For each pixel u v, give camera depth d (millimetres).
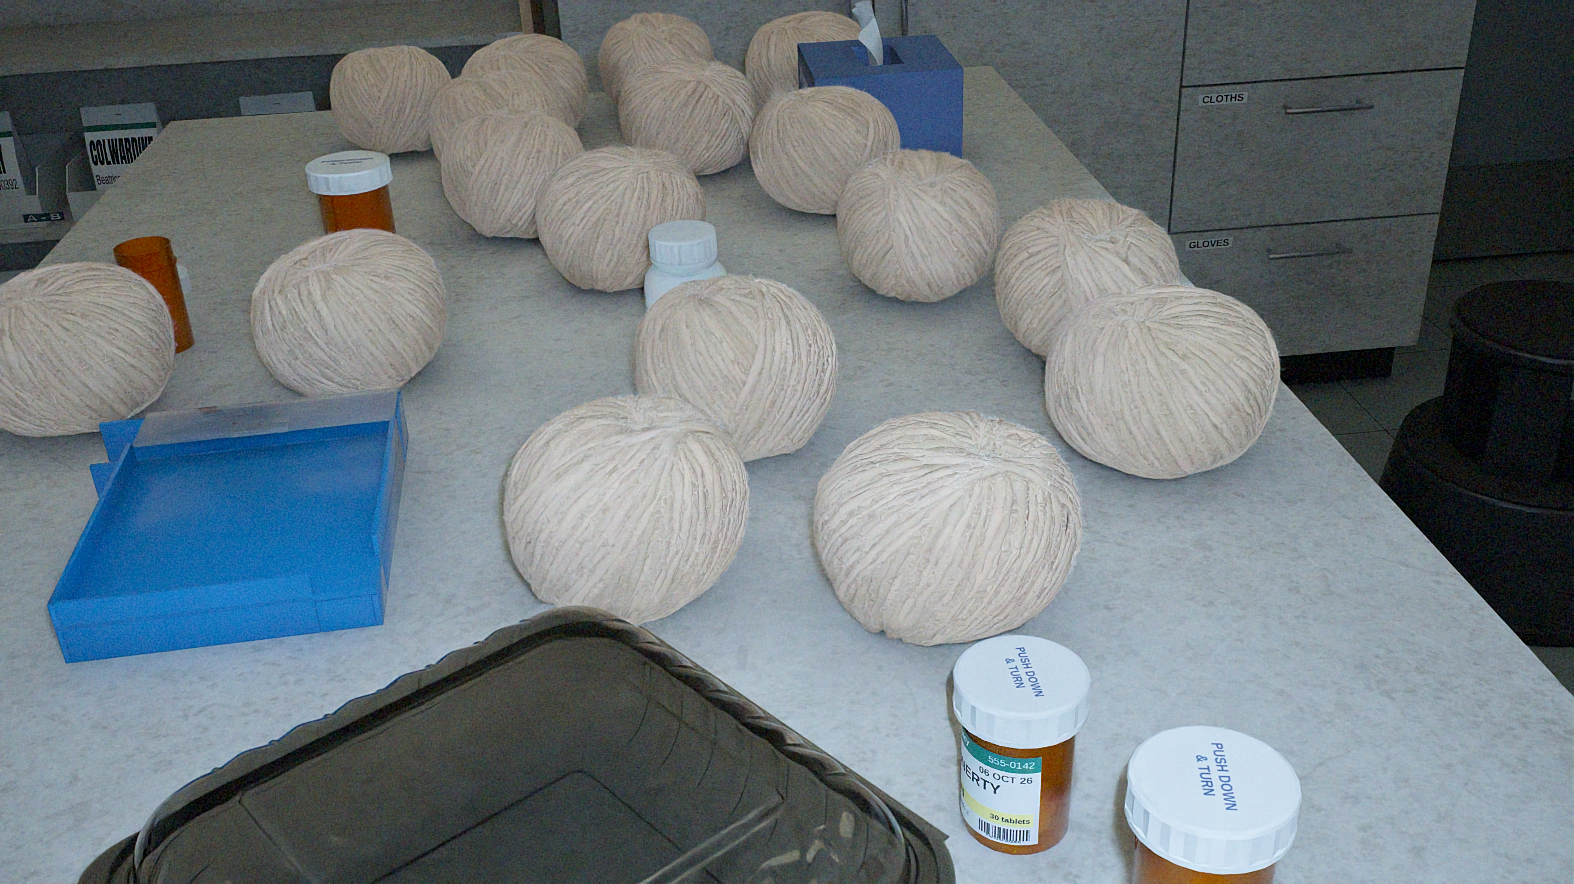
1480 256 3412
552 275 1069
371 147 1326
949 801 571
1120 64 2488
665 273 876
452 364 941
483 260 1101
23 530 780
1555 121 3277
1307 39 2502
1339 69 2533
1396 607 671
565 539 636
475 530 762
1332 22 2493
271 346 858
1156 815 417
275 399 907
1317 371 2895
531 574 658
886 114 1127
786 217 1157
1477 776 571
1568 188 3355
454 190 1104
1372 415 2778
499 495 792
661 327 786
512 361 942
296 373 863
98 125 2725
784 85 1347
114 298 847
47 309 826
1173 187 2602
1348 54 2522
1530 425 2082
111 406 852
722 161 1230
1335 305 2742
